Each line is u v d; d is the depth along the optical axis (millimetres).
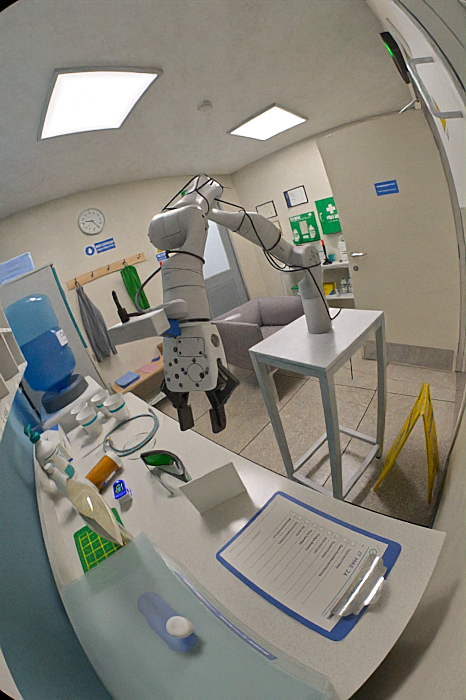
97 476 489
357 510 316
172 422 701
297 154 2475
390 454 1124
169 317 333
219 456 527
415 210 1297
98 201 2042
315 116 1690
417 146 1010
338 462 878
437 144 920
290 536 312
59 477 431
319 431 1655
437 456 996
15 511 293
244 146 2263
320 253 2898
